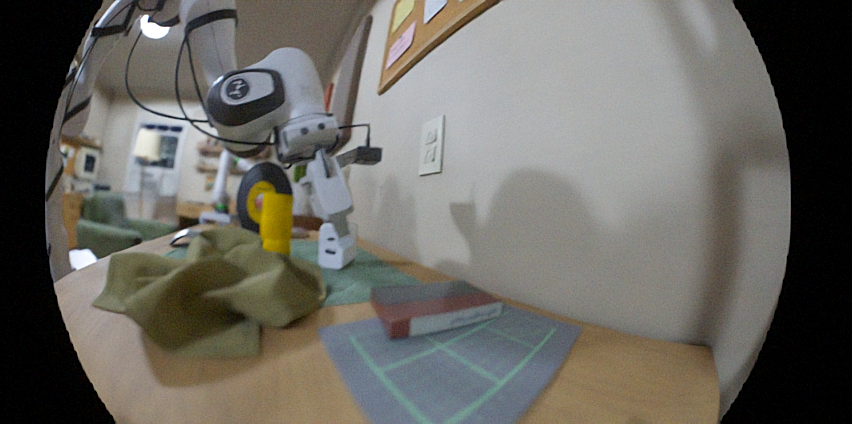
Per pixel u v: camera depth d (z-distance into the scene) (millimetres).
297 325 139
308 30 1449
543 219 229
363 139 798
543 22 221
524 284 239
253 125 233
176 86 160
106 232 503
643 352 88
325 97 1828
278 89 233
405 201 492
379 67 756
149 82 1372
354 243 345
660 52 105
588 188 188
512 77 272
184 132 2027
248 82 205
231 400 54
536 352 119
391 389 88
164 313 67
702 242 86
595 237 177
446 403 80
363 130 812
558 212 214
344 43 1641
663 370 60
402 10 610
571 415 61
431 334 148
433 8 435
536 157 241
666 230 118
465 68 356
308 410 66
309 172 231
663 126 120
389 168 578
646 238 134
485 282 289
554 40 212
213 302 105
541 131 236
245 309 115
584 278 181
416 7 528
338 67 1775
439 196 393
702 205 89
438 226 388
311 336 129
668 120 114
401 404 78
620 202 159
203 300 99
